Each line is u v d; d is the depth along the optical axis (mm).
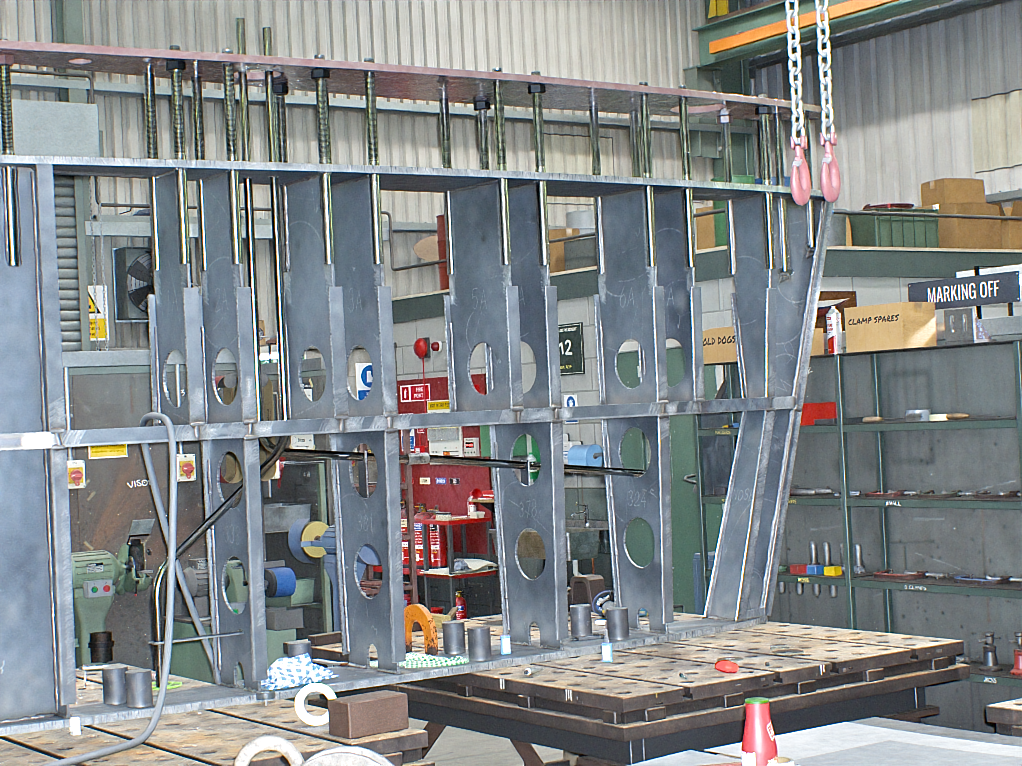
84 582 8229
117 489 8768
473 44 15290
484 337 6346
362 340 6042
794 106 4681
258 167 5710
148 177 5772
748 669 5810
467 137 15202
